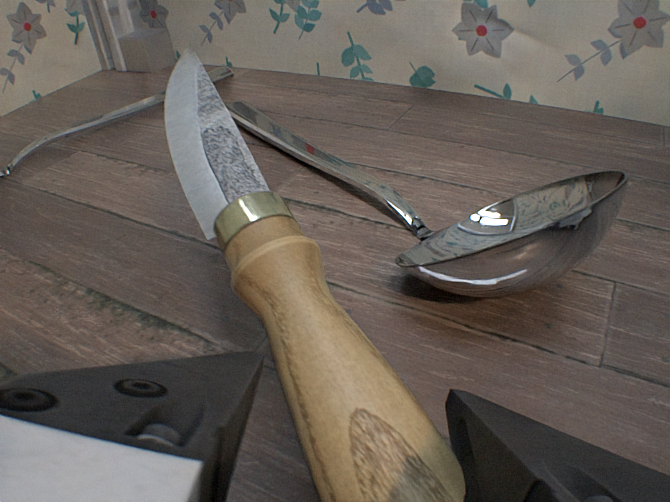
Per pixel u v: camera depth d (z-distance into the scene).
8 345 0.204
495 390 0.172
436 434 0.105
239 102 0.374
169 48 0.499
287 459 0.157
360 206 0.269
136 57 0.486
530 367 0.178
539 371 0.177
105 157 0.343
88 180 0.317
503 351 0.185
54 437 0.051
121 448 0.052
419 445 0.100
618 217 0.246
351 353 0.111
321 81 0.429
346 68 0.425
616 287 0.207
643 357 0.177
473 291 0.177
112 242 0.259
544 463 0.076
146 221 0.273
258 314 0.125
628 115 0.336
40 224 0.279
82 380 0.073
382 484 0.095
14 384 0.065
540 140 0.317
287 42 0.438
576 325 0.192
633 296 0.202
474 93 0.384
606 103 0.339
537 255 0.156
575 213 0.149
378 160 0.309
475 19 0.351
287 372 0.113
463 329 0.195
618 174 0.182
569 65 0.337
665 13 0.288
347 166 0.281
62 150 0.360
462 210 0.260
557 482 0.069
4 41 0.420
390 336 0.195
